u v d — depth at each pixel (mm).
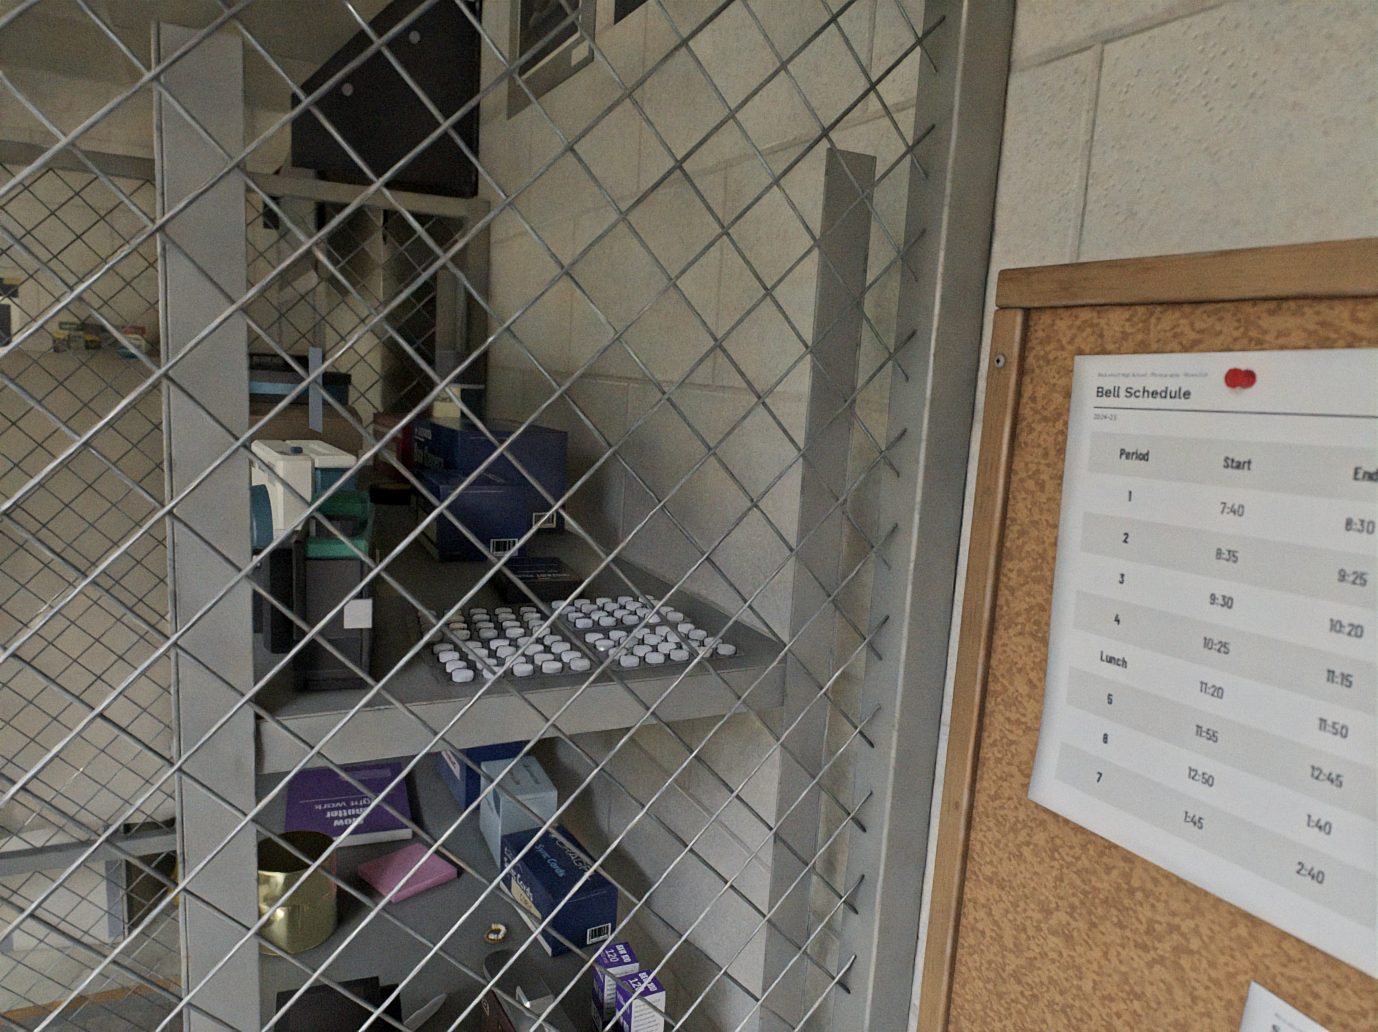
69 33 2405
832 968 729
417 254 2132
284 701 496
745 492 537
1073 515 499
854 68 681
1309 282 383
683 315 936
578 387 1209
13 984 1599
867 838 621
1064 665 507
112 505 1403
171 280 419
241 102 419
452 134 434
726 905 881
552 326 1297
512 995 710
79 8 2215
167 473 431
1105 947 488
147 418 1406
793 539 766
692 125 910
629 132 1046
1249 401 413
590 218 1159
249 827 474
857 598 691
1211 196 440
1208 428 430
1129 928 474
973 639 559
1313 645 391
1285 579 401
